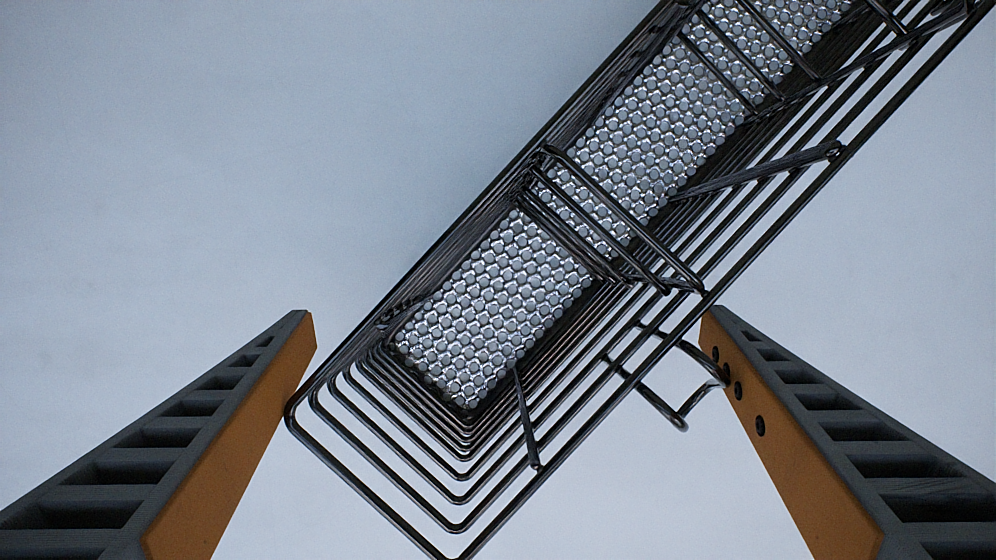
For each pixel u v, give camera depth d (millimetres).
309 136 237
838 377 246
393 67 237
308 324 144
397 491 244
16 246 236
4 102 234
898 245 245
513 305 242
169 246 238
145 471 94
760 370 116
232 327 240
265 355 125
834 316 245
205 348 240
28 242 236
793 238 244
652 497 246
